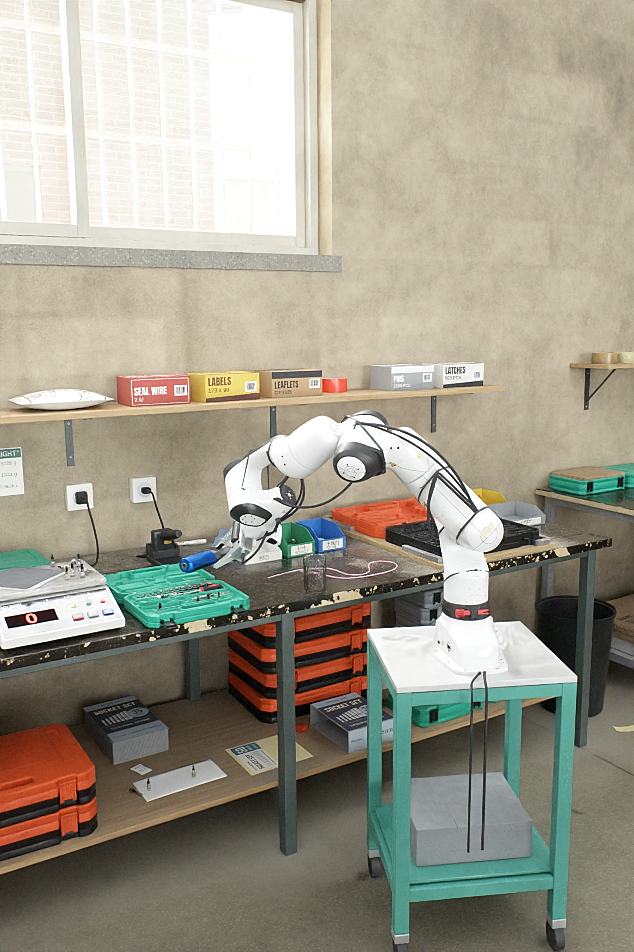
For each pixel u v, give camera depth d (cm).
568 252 386.2
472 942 220.2
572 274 389.5
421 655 217.6
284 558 282.3
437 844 215.2
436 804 225.2
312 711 291.5
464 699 201.8
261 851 259.0
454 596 213.5
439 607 333.4
